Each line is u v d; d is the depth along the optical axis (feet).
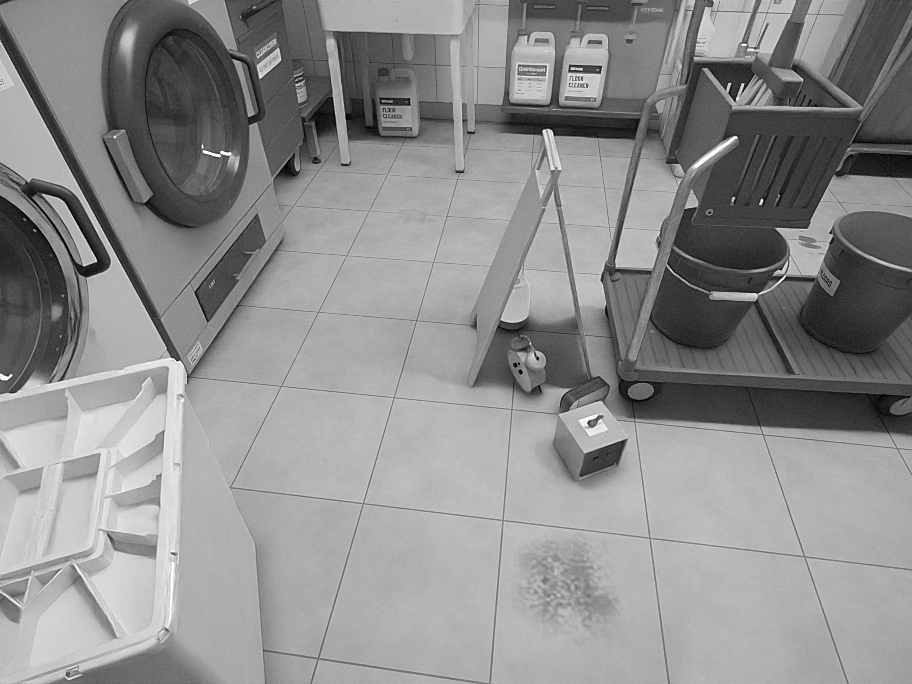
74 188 3.169
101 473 2.075
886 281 3.624
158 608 1.671
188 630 1.880
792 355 4.128
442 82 8.375
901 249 4.076
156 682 1.891
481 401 4.406
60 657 1.573
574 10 7.463
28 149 2.856
